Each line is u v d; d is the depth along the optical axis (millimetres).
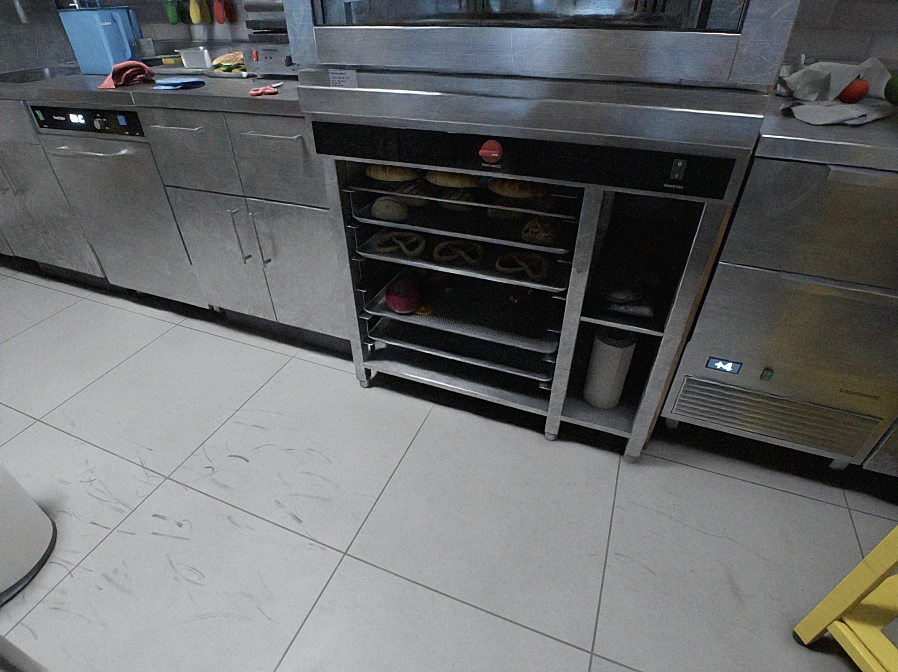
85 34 1680
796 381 1130
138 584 1094
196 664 959
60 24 2204
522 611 1042
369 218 1319
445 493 1296
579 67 821
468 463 1378
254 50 1472
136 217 1721
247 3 1344
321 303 1597
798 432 1200
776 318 1055
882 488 1278
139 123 1471
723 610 1033
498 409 1554
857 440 1145
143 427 1503
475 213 1339
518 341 1348
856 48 1258
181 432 1485
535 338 1359
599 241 1777
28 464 1381
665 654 966
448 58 895
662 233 1564
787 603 1040
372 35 924
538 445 1429
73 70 2083
